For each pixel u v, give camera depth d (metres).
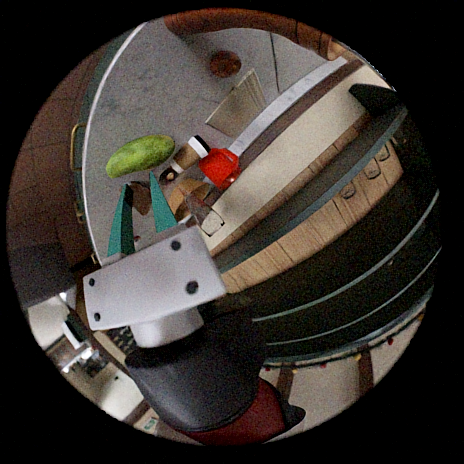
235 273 0.717
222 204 0.608
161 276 0.056
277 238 0.286
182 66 0.083
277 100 0.296
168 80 0.097
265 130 0.403
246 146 0.426
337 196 0.363
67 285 0.366
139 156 0.159
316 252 0.477
